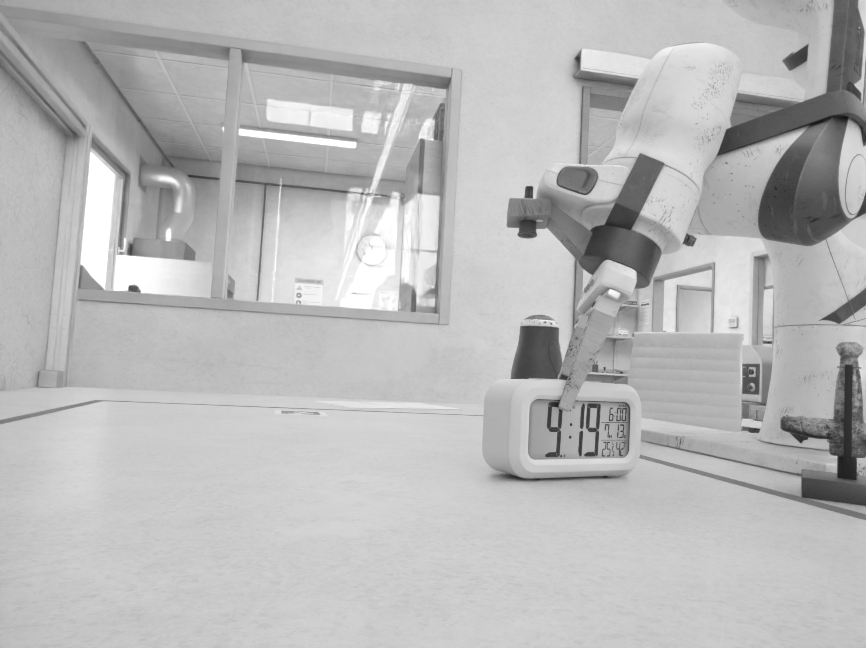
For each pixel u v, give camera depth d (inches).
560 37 100.06
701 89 20.27
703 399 100.93
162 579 9.02
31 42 140.33
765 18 23.80
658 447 31.19
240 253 261.85
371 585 9.24
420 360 93.34
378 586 9.22
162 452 20.84
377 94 189.49
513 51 98.54
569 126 99.52
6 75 43.04
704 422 99.85
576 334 22.30
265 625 7.64
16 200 45.94
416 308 98.73
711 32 104.91
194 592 8.59
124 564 9.57
